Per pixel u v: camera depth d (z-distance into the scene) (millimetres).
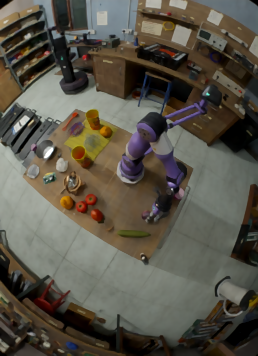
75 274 1241
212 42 660
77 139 775
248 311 968
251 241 1422
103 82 1720
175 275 1314
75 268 1264
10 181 1464
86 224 649
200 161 1745
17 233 1285
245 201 1637
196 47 1017
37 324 397
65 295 1031
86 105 1886
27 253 1230
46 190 678
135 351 700
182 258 1380
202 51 1027
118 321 954
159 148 331
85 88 2013
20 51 1150
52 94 1957
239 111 1011
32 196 1448
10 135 1148
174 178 409
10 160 1550
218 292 1157
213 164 1753
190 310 1140
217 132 1495
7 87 1471
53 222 1392
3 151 1580
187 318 1090
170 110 1713
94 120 702
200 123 1556
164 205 486
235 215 1565
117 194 703
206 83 1099
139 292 1232
